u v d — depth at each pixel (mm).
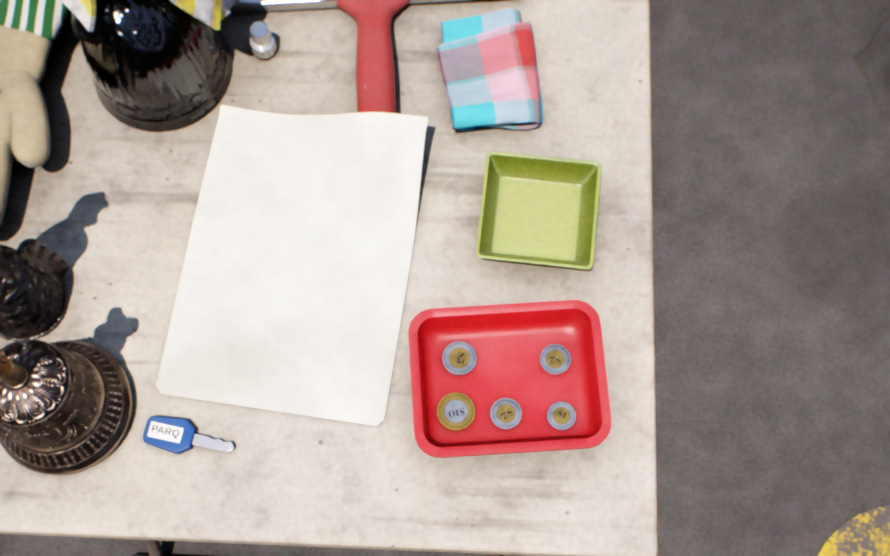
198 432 607
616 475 599
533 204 637
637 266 632
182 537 593
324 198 641
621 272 631
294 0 670
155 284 631
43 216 643
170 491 598
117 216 643
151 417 603
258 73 668
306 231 638
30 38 640
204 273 631
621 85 664
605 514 593
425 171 650
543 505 594
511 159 632
